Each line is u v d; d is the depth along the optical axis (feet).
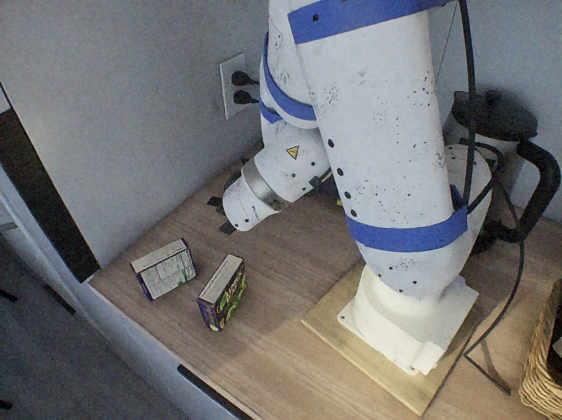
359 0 0.542
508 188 1.710
